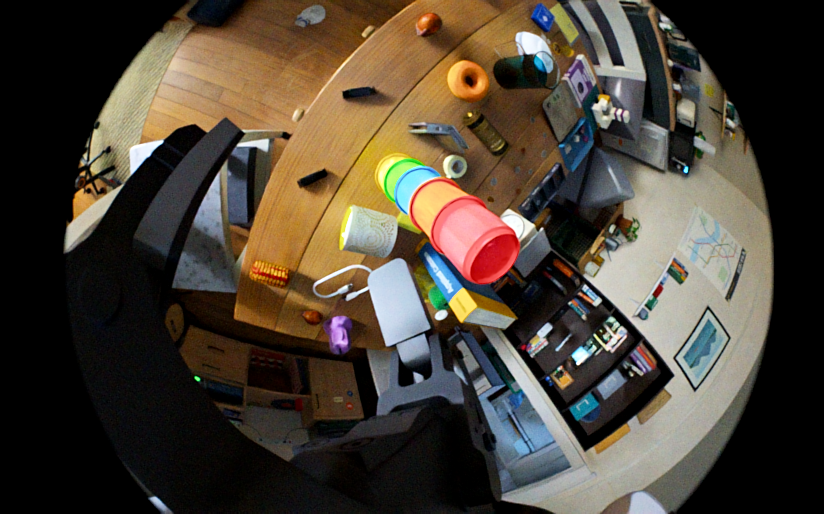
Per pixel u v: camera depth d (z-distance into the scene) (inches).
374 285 3.85
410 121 14.47
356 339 29.09
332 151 13.90
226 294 43.67
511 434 112.46
